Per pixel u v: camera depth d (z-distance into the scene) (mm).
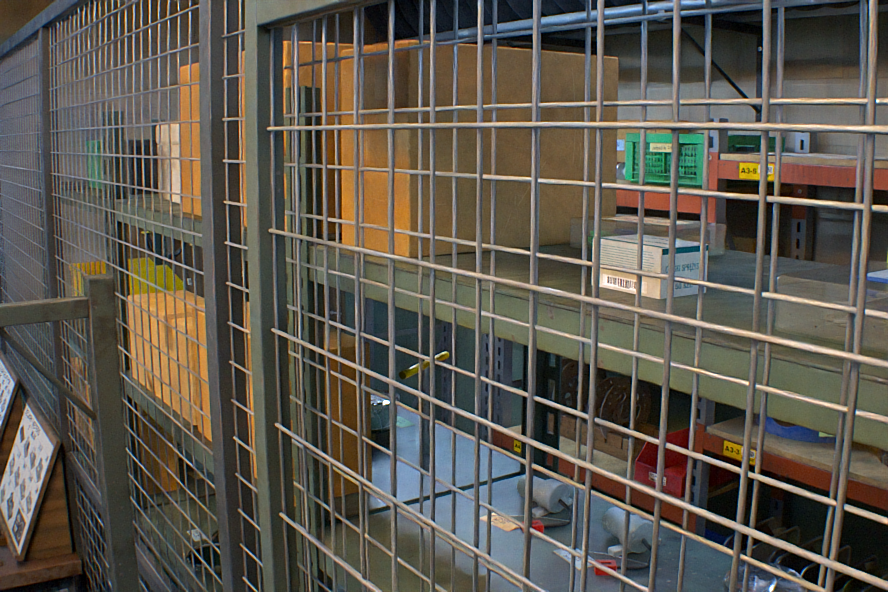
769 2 397
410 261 663
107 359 1307
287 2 777
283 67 861
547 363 1285
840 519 386
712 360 557
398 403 789
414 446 1410
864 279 370
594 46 3321
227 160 1081
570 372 3107
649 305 668
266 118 857
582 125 502
